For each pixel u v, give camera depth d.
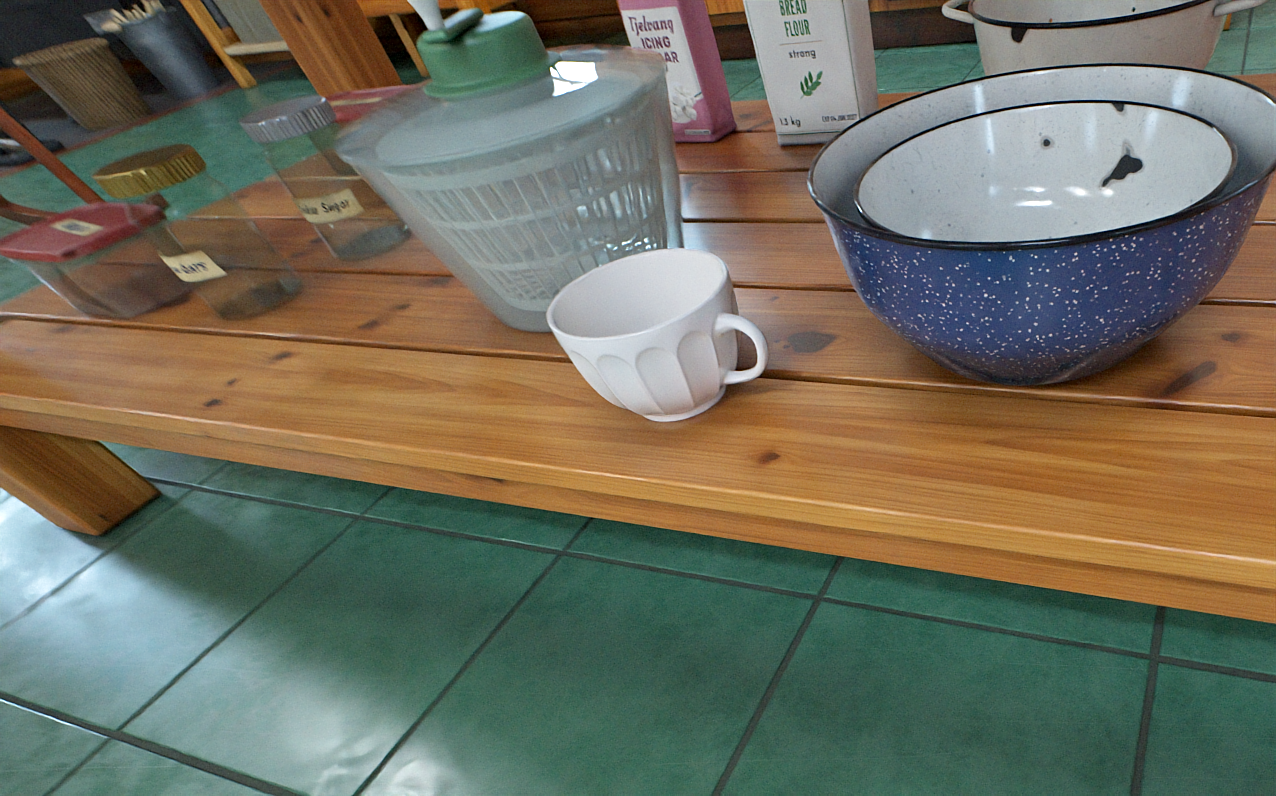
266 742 0.635
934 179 0.500
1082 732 0.540
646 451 0.465
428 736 0.616
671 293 0.498
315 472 0.625
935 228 0.513
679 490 0.444
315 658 0.695
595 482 0.466
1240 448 0.394
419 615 0.716
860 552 0.469
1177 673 0.562
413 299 0.674
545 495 0.536
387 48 2.849
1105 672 0.571
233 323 0.692
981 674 0.585
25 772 0.649
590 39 2.502
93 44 2.440
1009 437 0.427
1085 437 0.418
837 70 0.746
